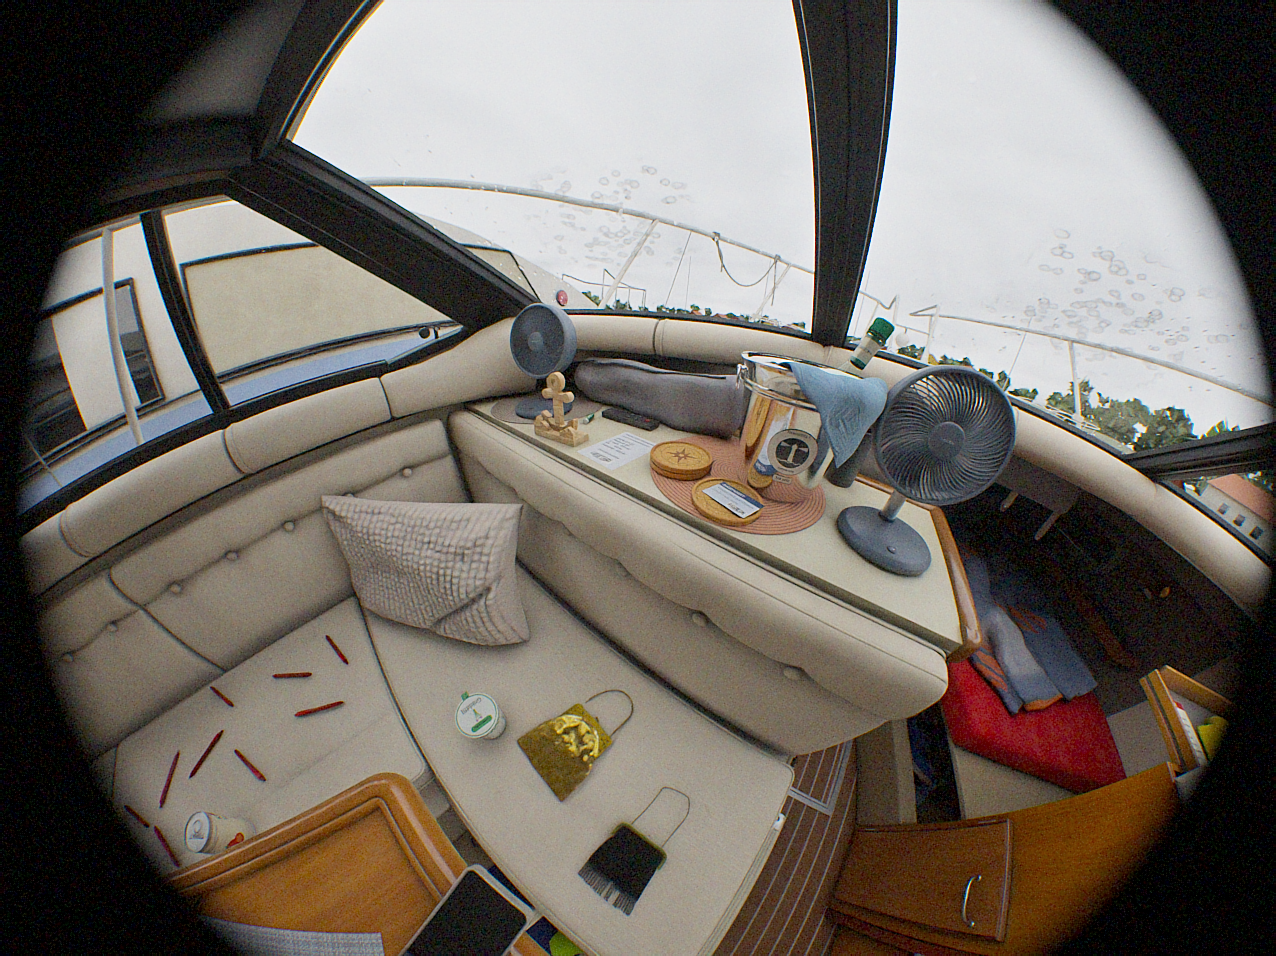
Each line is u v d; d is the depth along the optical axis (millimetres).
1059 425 315
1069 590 515
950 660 227
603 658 580
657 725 462
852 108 122
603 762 396
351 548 478
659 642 478
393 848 120
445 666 503
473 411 779
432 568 469
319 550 510
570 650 586
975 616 233
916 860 261
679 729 456
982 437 232
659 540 383
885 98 101
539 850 256
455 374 668
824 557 345
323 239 312
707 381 573
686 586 364
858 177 194
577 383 791
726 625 344
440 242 445
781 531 384
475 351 688
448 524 504
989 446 230
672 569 368
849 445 323
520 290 664
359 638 502
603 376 742
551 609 676
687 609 431
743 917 350
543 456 556
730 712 453
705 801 343
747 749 423
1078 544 564
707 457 517
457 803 296
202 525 261
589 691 511
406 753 338
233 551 339
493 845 250
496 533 514
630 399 738
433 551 482
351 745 309
